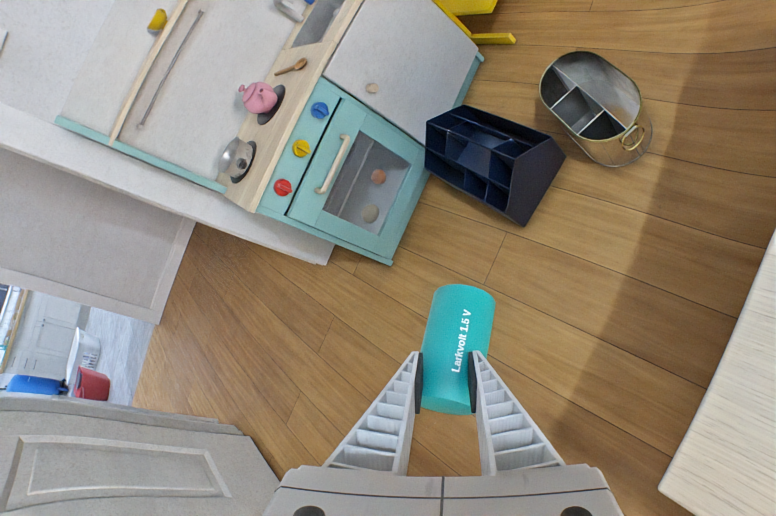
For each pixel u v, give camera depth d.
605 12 1.056
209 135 1.175
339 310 1.472
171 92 1.063
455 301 0.211
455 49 1.237
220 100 1.160
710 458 0.272
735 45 0.792
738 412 0.269
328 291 1.542
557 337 0.937
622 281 0.864
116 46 0.924
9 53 0.815
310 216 1.114
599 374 0.839
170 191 1.167
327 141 1.077
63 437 1.034
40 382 4.825
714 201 0.752
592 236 0.945
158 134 1.079
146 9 0.937
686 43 0.868
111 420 1.223
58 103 0.904
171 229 2.606
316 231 1.161
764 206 0.683
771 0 0.775
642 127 0.813
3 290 4.637
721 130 0.771
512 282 1.062
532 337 0.980
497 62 1.304
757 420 0.261
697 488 0.272
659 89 0.896
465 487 0.078
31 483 0.870
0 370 4.285
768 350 0.268
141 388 2.685
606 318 0.867
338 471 0.103
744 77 0.763
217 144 1.199
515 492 0.074
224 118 1.186
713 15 0.840
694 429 0.286
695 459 0.279
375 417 0.138
